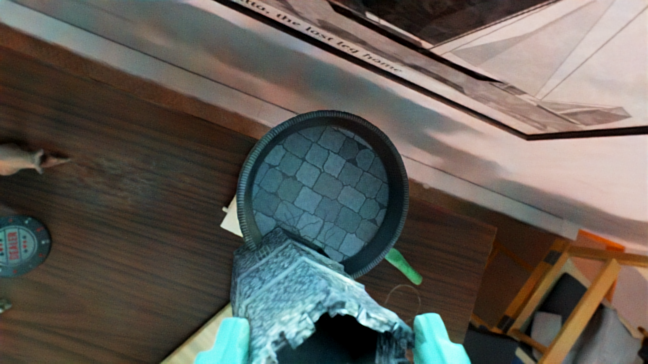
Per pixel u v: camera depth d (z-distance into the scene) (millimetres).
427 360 165
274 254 274
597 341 1252
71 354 549
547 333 1266
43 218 544
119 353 566
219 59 961
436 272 711
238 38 743
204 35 801
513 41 398
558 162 827
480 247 738
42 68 548
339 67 707
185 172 597
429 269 707
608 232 1595
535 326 1264
